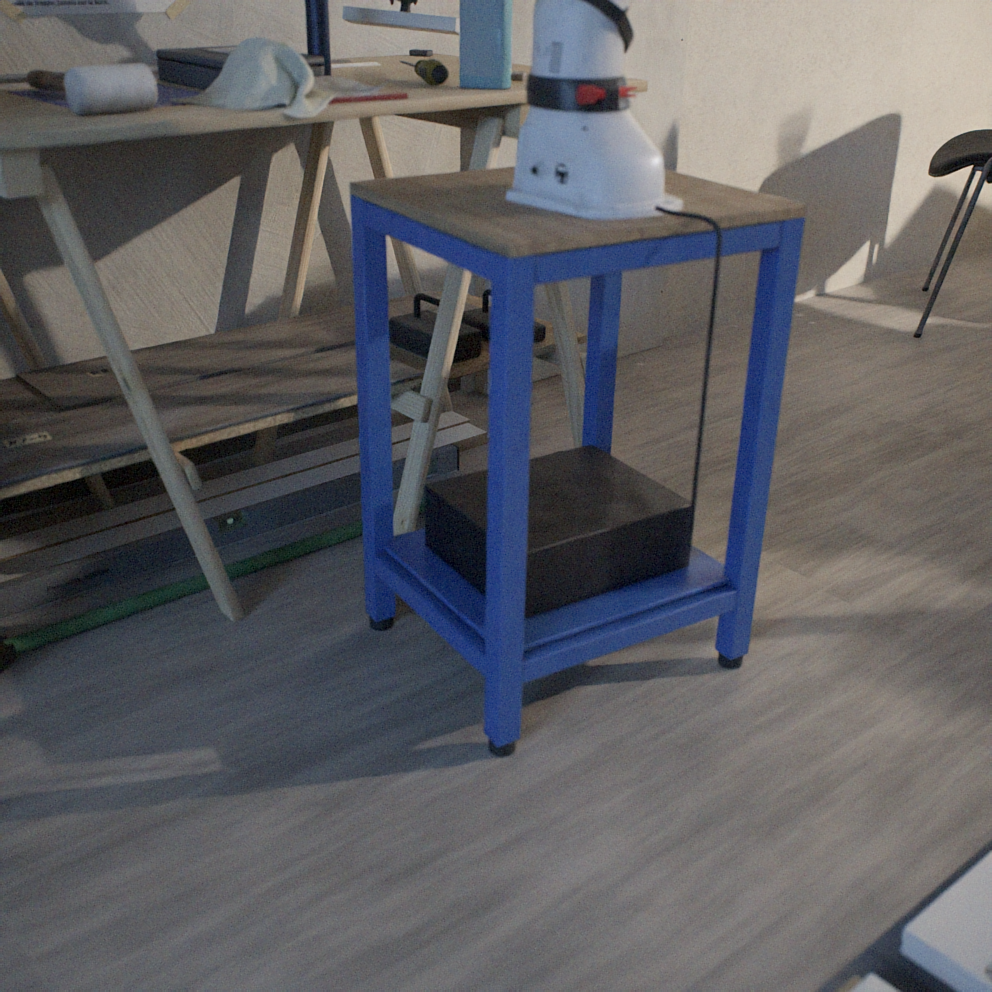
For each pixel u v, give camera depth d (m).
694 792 1.437
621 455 2.380
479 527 1.535
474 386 2.704
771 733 1.547
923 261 3.837
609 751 1.508
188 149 2.058
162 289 2.117
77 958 1.190
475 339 1.995
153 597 1.795
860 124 3.345
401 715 1.571
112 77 1.406
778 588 1.897
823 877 1.309
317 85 1.654
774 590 1.891
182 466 1.633
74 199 1.958
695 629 1.779
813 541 2.049
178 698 1.598
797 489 2.244
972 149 3.142
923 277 3.706
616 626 1.528
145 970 1.177
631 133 1.345
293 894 1.274
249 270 2.219
